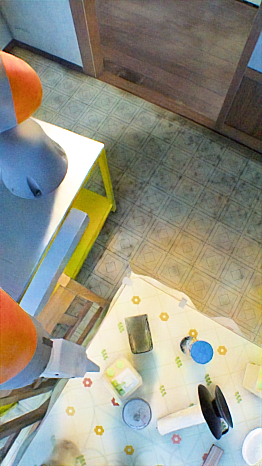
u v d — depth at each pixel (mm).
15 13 1803
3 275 945
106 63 2026
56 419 795
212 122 1862
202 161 1782
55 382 1109
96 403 805
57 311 801
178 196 1722
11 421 862
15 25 1911
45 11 1659
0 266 954
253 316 1520
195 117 1875
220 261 1608
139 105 1913
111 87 1963
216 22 2113
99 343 850
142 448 768
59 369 422
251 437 744
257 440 740
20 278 941
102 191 1747
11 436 892
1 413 1244
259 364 818
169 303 876
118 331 858
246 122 1654
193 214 1689
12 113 662
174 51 2039
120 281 1596
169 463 755
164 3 2187
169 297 881
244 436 767
